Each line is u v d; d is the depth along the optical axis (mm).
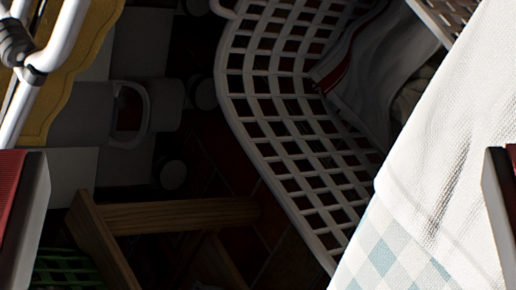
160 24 2034
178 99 2031
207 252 1995
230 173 2090
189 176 2202
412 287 469
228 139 2086
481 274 433
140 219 1870
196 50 2147
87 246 1833
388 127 1624
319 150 1880
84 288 1841
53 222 2697
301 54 1737
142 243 2368
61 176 1922
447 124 431
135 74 2046
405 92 1553
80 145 1909
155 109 2012
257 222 2034
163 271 2309
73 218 1864
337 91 1728
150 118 2015
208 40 2112
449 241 443
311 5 1861
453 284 450
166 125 2040
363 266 492
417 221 452
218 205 1975
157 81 2007
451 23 1356
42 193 109
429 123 441
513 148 106
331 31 1826
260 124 1682
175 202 1935
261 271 2038
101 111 1896
